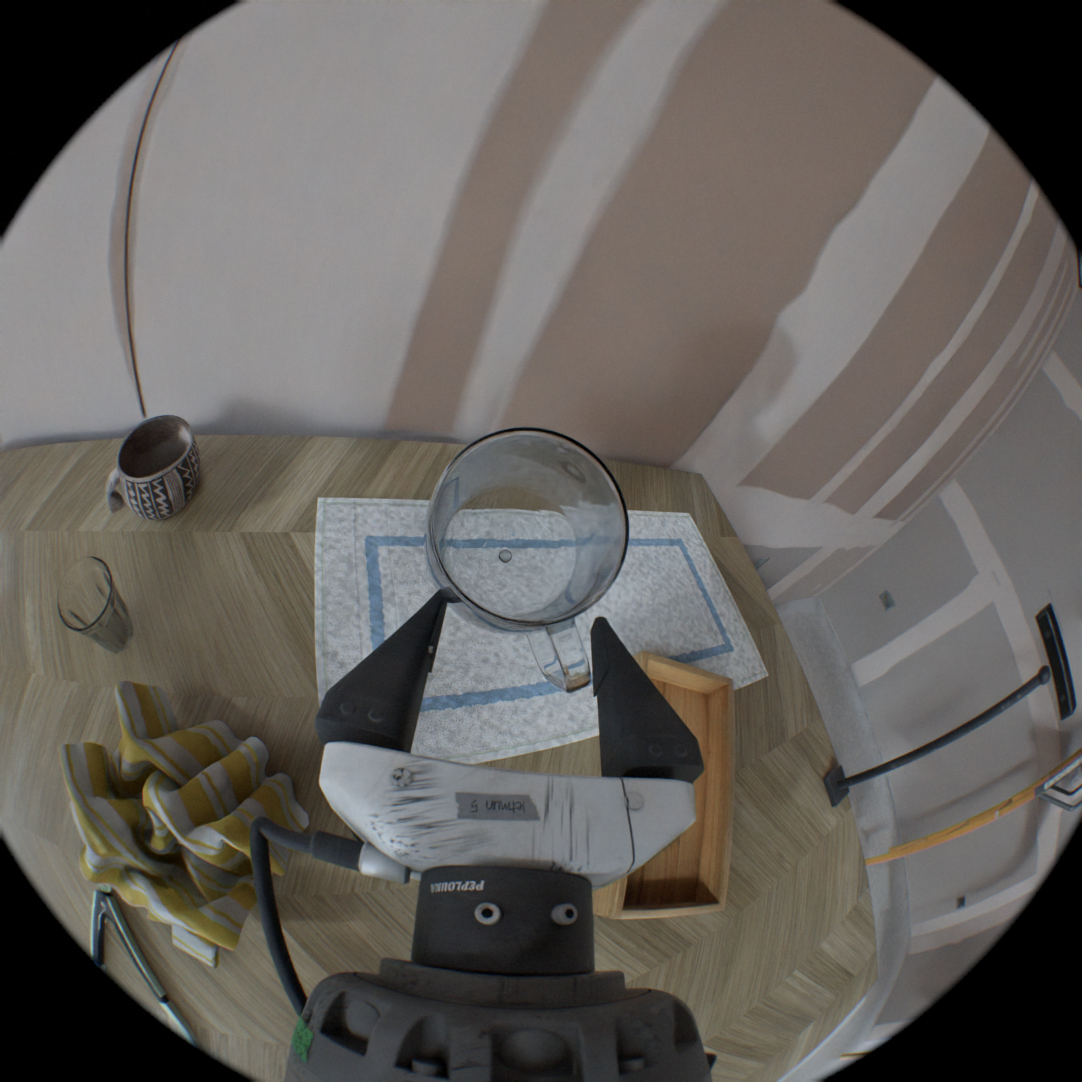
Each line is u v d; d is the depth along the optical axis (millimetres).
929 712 1594
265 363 477
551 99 285
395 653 142
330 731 113
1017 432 1107
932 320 627
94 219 163
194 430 510
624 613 573
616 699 147
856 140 285
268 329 438
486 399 650
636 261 497
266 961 167
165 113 112
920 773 1525
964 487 1510
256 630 373
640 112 305
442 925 67
